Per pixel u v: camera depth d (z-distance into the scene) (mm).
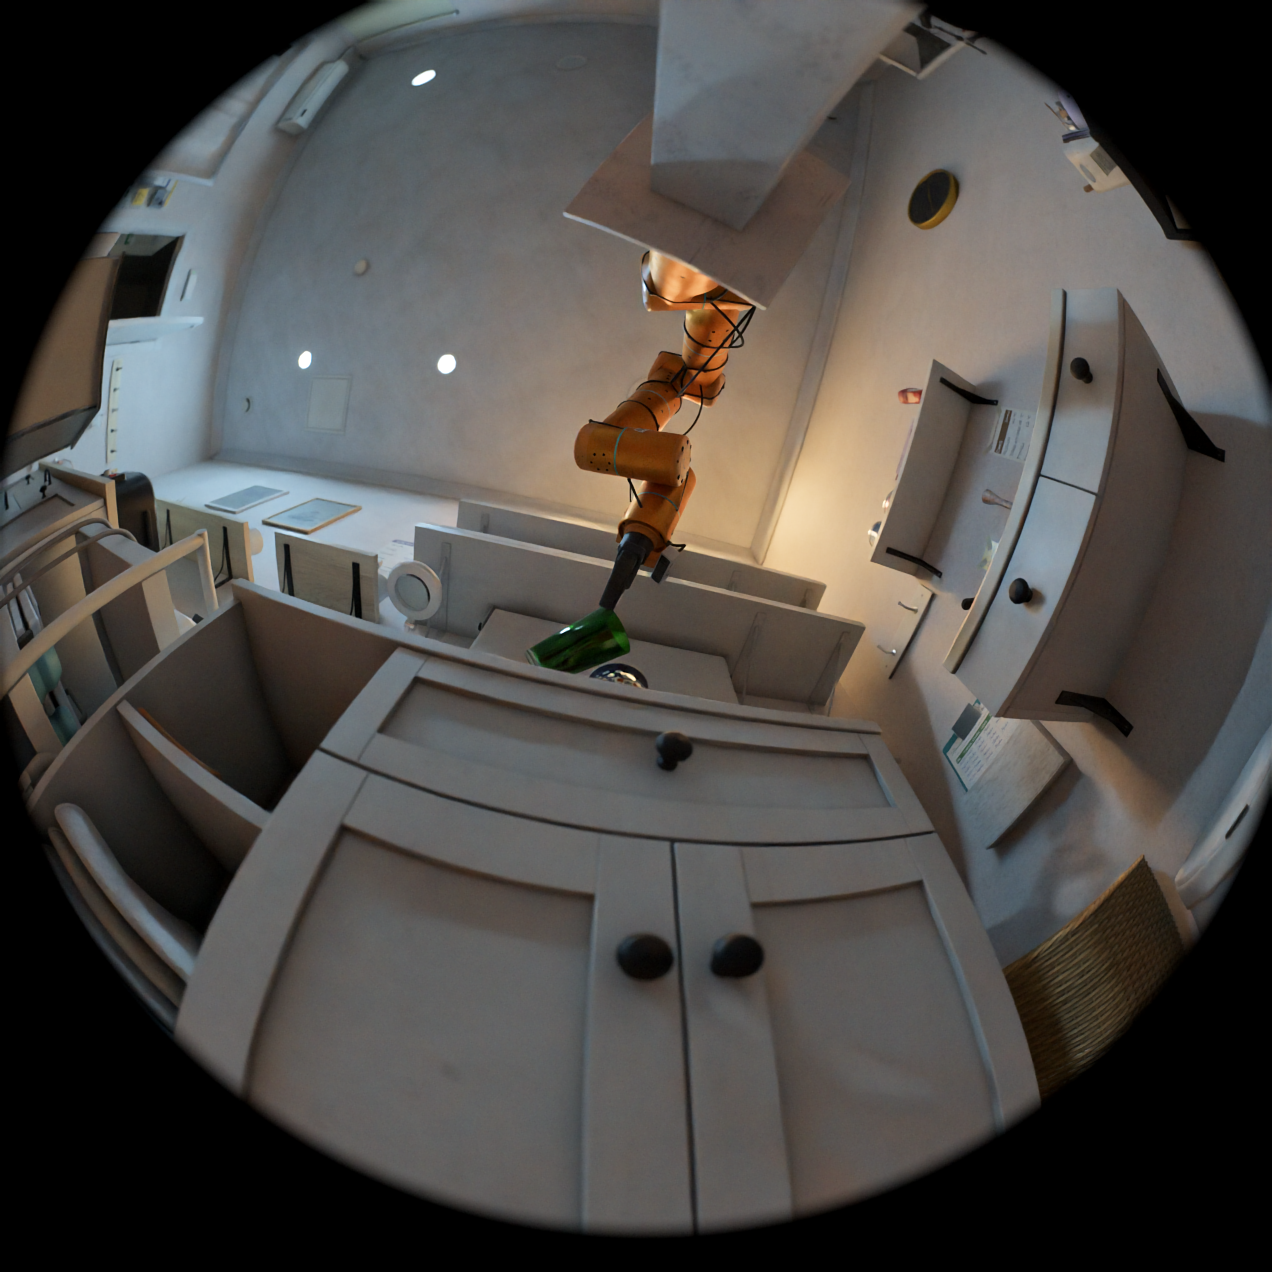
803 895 251
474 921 191
